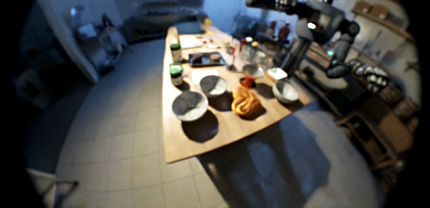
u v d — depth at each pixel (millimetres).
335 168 769
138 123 1131
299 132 1173
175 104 348
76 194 391
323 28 443
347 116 1053
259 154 986
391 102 508
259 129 344
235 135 324
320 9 401
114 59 1840
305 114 1398
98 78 1666
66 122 880
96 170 643
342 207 430
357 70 215
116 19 2389
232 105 396
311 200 590
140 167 792
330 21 398
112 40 2247
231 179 810
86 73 1381
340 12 337
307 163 876
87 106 1168
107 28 1513
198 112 370
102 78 1697
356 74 234
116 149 859
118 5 2309
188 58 632
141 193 630
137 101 1373
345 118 1074
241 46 796
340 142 1009
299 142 1071
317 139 1083
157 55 2470
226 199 684
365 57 885
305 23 507
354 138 1017
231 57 736
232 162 926
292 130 1197
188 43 855
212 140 308
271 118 378
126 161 800
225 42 927
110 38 2148
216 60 633
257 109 376
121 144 911
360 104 854
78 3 917
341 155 869
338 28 386
